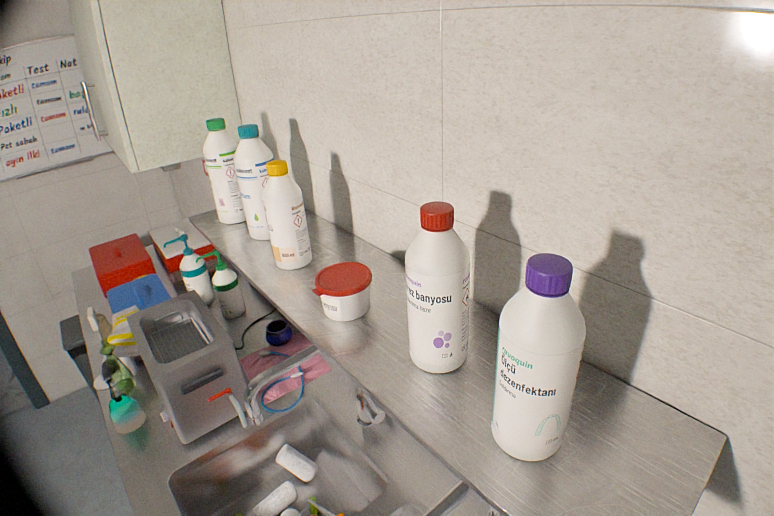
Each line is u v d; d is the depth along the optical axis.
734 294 0.392
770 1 0.296
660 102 0.390
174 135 1.076
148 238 2.286
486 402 0.498
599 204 0.473
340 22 0.713
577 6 0.417
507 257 0.604
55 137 1.813
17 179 1.714
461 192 0.630
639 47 0.387
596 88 0.433
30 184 1.796
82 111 1.866
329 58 0.771
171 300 1.098
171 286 1.584
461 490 0.564
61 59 1.731
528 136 0.514
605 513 0.369
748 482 0.429
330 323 0.639
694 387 0.452
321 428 1.148
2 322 1.819
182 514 0.815
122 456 0.907
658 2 0.361
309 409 1.133
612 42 0.405
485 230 0.619
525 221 0.559
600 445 0.437
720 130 0.359
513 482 0.404
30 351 1.968
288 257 0.768
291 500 1.017
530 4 0.454
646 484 0.392
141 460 0.902
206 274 1.446
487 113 0.548
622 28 0.393
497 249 0.613
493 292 0.649
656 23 0.369
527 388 0.379
